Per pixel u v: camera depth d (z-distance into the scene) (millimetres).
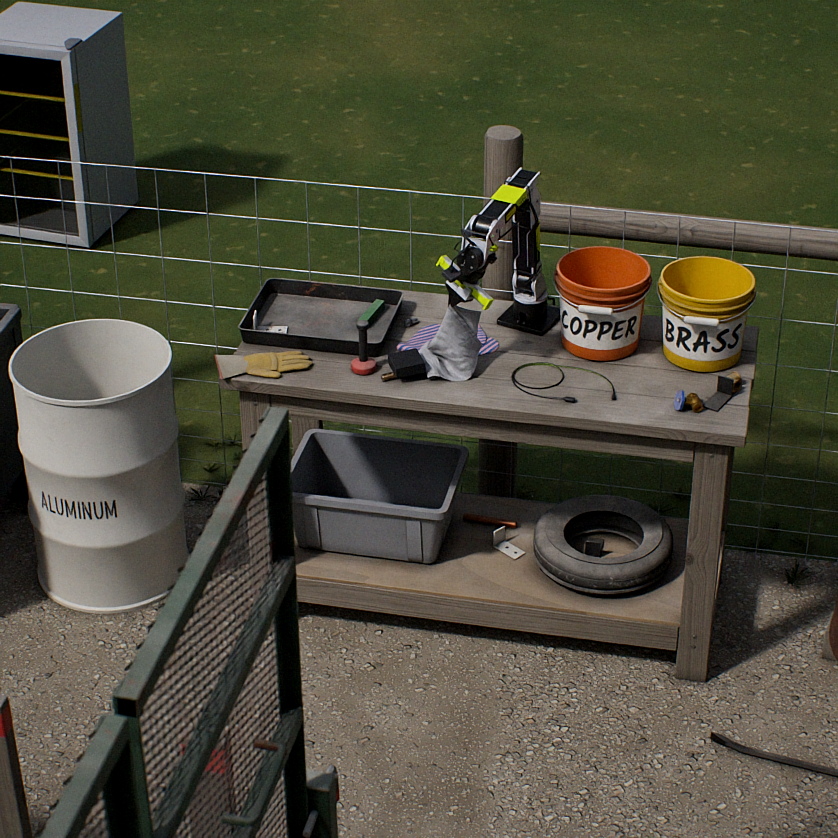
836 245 5172
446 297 5428
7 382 5768
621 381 5026
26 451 5396
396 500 5675
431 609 5363
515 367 5093
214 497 6063
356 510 5355
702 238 5248
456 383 5024
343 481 5689
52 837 2252
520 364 5106
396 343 5207
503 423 4984
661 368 5084
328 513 5387
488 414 4933
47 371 5588
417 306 5384
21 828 3844
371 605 5404
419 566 5433
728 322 4970
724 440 4815
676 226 5256
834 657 5349
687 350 5028
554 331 5255
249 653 3010
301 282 5413
